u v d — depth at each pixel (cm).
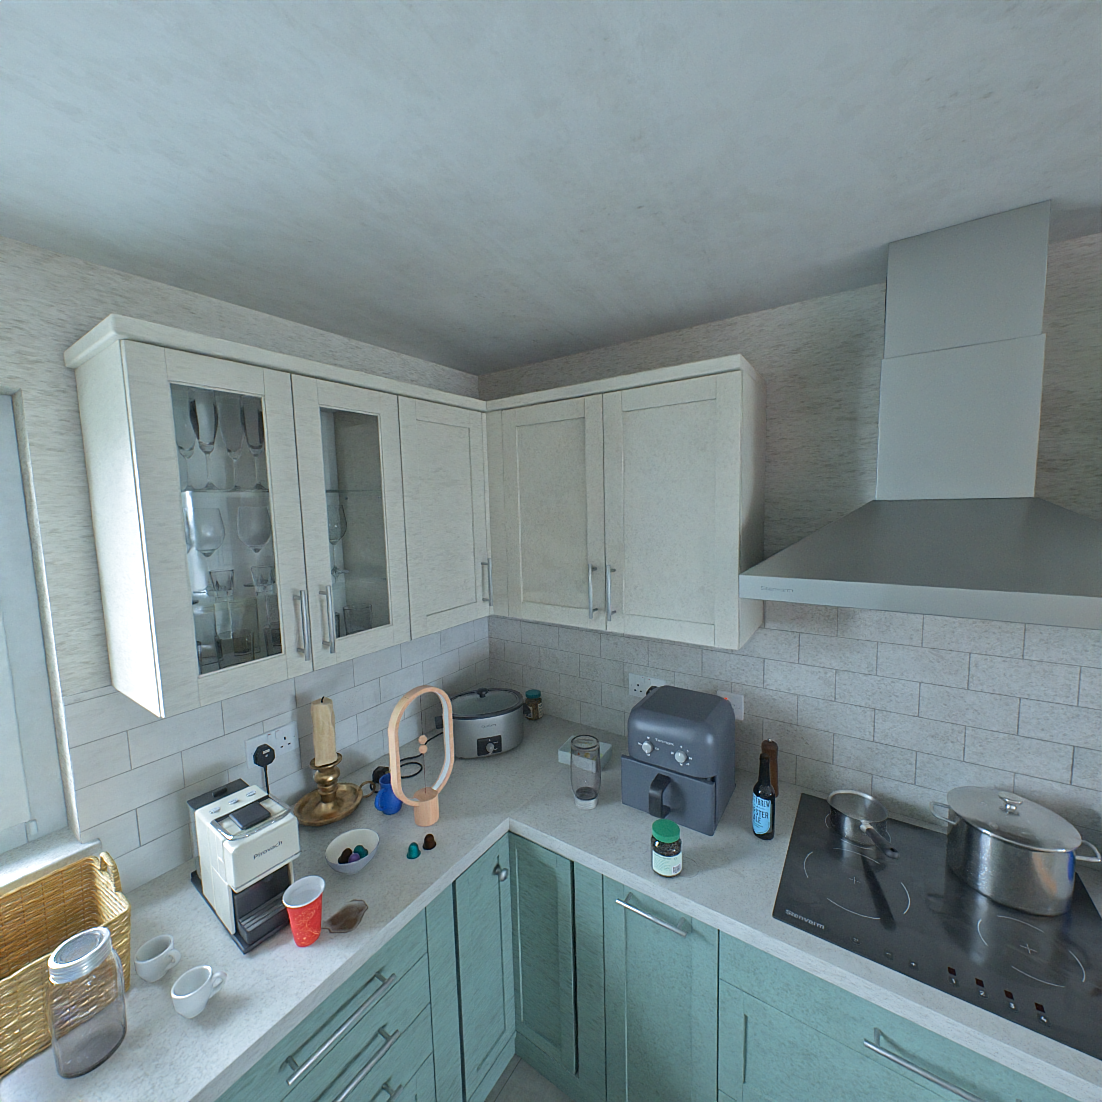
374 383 126.4
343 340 157.5
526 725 196.1
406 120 69.7
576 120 70.5
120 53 58.4
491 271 115.8
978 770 125.3
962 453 102.6
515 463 159.5
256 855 99.7
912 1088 89.0
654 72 62.9
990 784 124.2
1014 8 55.7
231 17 54.4
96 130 70.0
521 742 182.4
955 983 88.2
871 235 104.0
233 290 122.3
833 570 100.4
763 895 109.7
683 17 55.8
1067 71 64.3
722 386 120.0
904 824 131.0
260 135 71.7
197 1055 80.4
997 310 97.9
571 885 131.7
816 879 113.1
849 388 134.0
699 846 125.6
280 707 143.7
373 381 126.1
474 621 213.1
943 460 104.5
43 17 53.9
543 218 94.6
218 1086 77.7
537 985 143.0
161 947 96.9
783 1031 101.7
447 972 123.3
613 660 184.5
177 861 123.3
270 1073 86.6
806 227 100.3
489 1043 139.8
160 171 78.8
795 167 81.8
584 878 128.1
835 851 121.8
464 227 97.0
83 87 62.9
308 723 151.1
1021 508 95.8
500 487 164.2
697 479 126.5
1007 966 91.3
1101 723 111.7
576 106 68.0
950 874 113.6
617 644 182.9
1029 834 102.4
